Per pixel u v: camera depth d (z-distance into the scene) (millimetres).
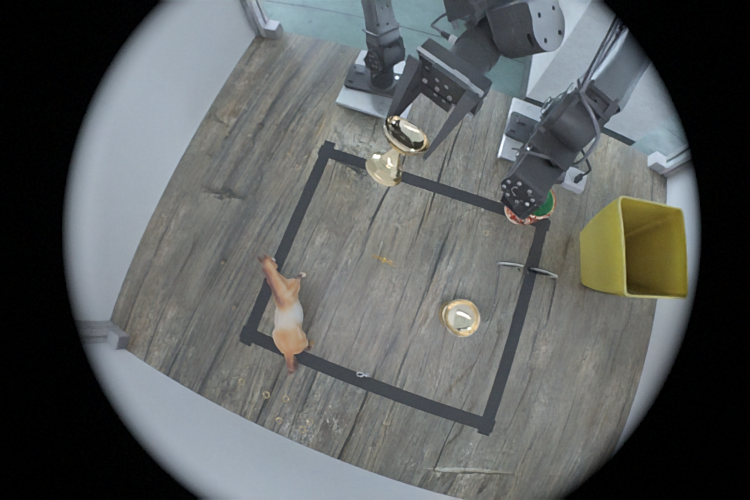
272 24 725
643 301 597
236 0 631
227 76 724
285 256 621
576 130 322
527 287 607
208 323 590
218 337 583
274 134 687
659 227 535
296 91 714
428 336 586
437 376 568
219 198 651
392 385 565
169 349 576
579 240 629
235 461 409
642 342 576
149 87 513
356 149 678
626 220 559
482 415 550
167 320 590
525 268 616
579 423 541
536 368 570
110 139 469
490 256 622
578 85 291
